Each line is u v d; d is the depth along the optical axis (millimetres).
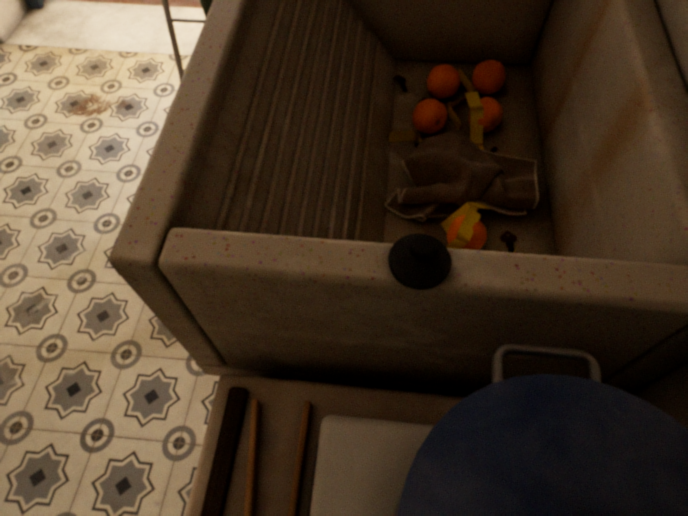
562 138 751
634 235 517
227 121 569
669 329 424
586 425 329
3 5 1946
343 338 526
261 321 509
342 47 826
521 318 437
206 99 533
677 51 551
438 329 478
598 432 326
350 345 542
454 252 424
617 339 453
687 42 535
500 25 897
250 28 648
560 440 323
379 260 422
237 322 518
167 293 473
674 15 564
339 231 681
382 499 477
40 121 1732
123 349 1286
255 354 604
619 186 558
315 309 468
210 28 597
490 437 327
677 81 526
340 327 500
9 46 1950
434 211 777
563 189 728
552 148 792
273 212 587
